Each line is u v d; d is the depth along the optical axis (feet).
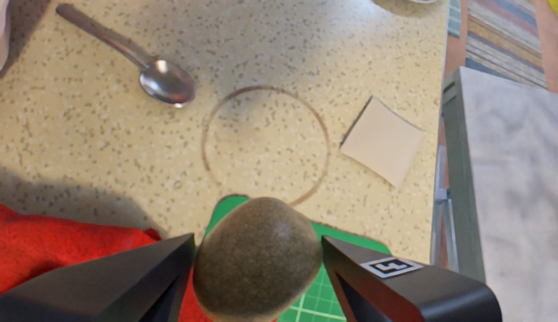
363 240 0.704
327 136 0.811
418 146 0.950
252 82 0.759
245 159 0.652
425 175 0.924
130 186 0.459
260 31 0.845
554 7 9.476
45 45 0.434
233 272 0.236
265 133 0.715
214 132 0.636
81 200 0.375
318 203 0.702
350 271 0.283
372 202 0.785
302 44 0.911
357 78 0.969
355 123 0.884
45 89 0.404
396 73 1.070
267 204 0.309
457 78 1.518
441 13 1.382
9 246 0.204
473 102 1.454
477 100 1.476
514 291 1.027
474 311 0.199
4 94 0.328
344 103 0.897
